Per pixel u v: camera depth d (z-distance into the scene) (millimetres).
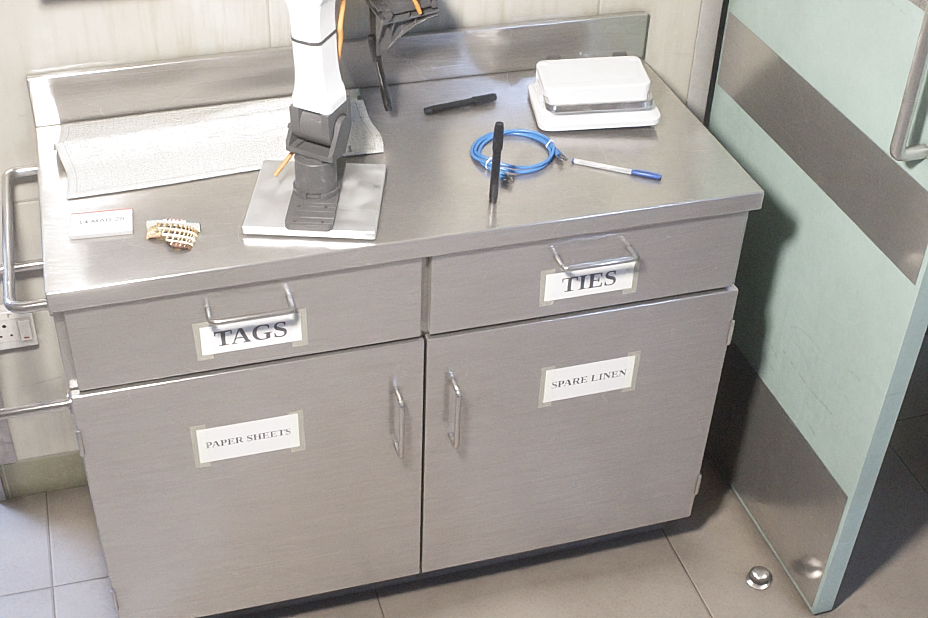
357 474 2093
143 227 1834
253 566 2157
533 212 1892
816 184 2121
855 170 1998
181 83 2092
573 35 2253
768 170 2272
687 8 2307
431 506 2193
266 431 1978
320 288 1845
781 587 2421
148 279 1735
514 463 2187
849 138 2000
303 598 2353
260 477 2034
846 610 2378
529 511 2276
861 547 2508
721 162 2028
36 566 2412
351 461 2071
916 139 1831
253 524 2095
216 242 1808
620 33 2278
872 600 2398
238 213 1870
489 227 1857
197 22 2054
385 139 2056
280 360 1911
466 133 2078
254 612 2338
